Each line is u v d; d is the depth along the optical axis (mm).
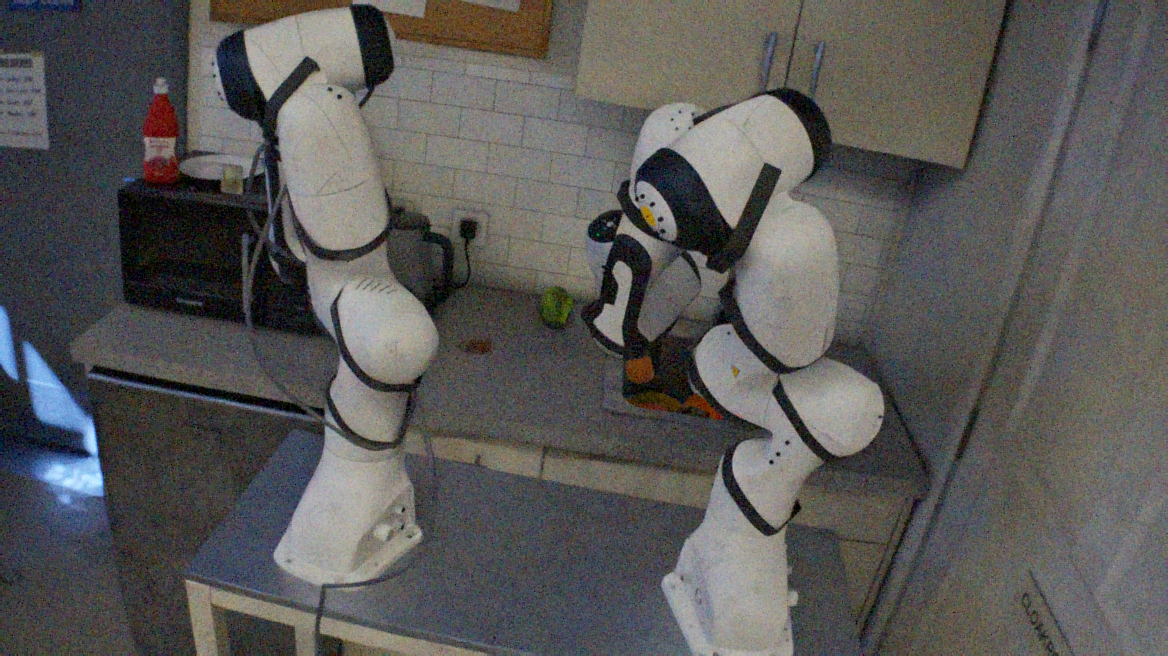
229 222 1679
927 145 1656
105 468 1669
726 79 1629
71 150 2230
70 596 2110
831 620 1182
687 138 842
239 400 1637
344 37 945
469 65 1939
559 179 2041
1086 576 1067
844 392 1002
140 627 1916
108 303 2426
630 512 1355
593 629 1108
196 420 1649
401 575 1143
